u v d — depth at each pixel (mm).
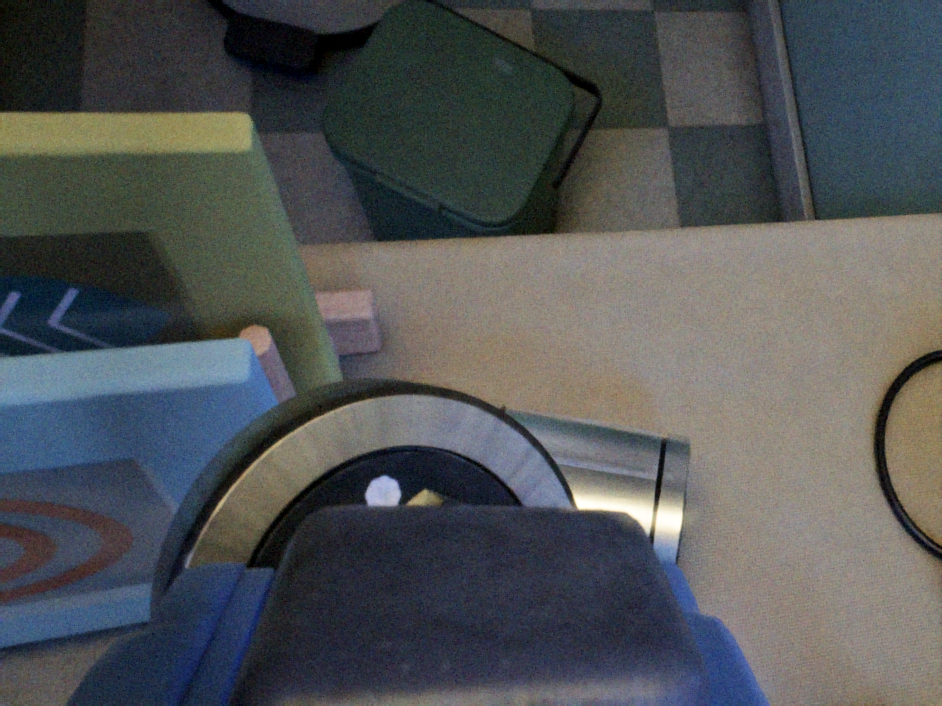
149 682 115
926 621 390
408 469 178
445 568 74
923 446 416
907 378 422
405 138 1198
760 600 381
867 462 409
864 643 383
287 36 1398
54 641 336
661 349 409
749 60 1591
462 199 1184
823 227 445
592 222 1438
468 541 79
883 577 393
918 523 404
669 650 67
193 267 289
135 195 264
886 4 1071
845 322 430
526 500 189
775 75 1472
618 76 1533
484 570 75
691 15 1600
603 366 402
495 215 1185
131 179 260
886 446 413
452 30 1262
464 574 74
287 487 170
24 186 256
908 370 423
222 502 166
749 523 390
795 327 424
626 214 1453
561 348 401
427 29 1255
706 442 399
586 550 80
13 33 1376
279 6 1390
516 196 1198
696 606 152
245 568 148
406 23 1253
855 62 1177
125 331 304
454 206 1179
